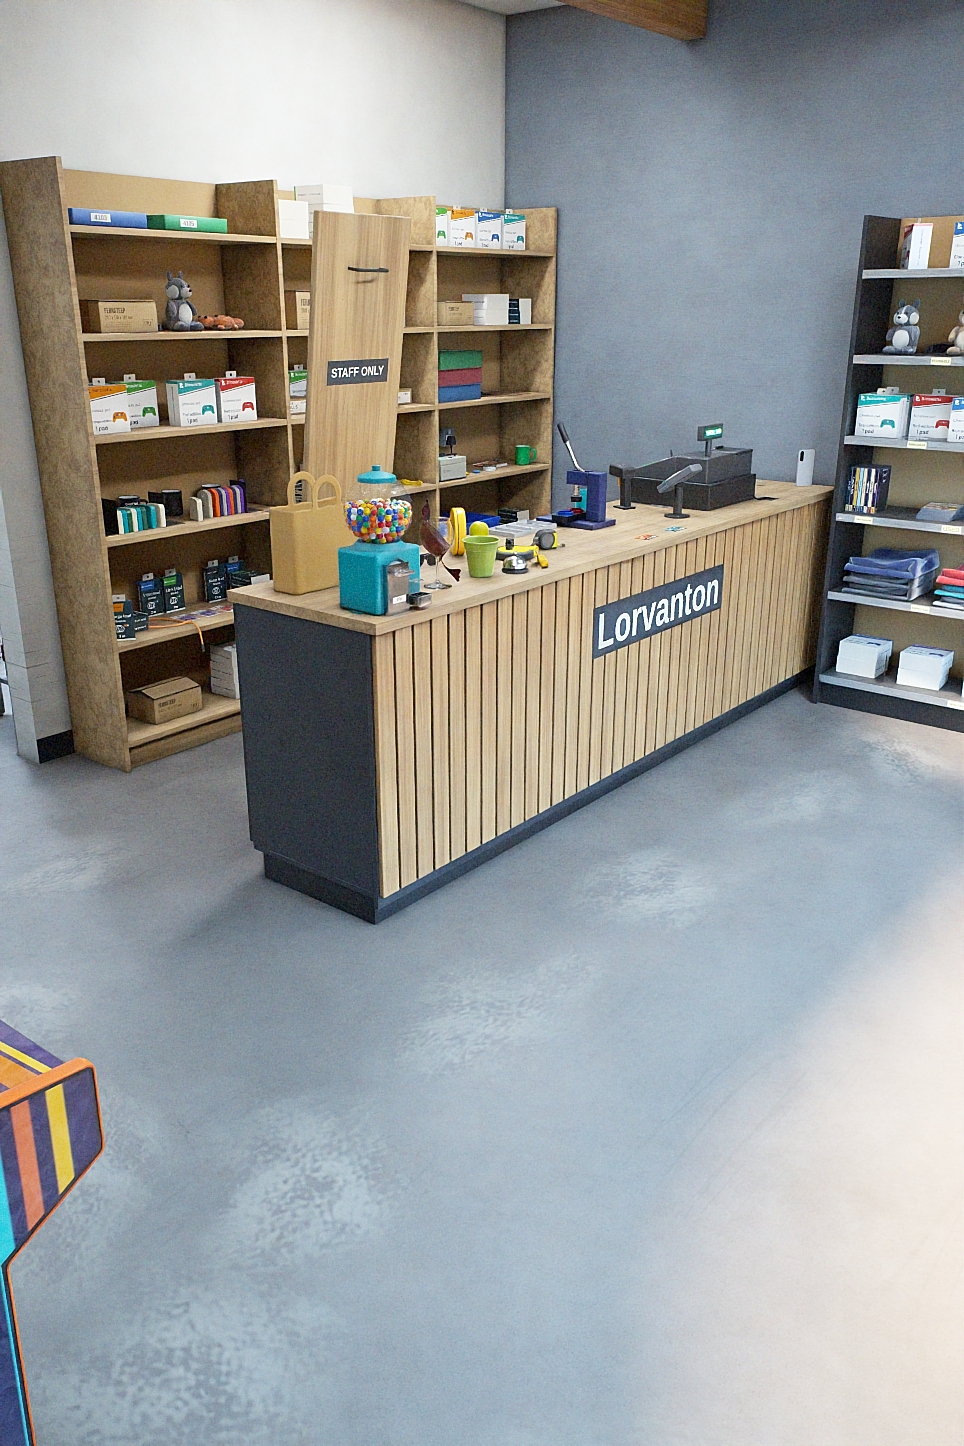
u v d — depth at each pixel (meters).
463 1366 2.015
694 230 5.430
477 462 6.283
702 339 5.543
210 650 5.011
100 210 4.007
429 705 3.333
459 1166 2.469
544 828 4.031
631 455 5.947
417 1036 2.901
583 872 3.729
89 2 4.132
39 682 4.525
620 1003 3.037
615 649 4.072
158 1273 2.205
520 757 3.754
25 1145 1.189
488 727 3.581
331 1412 1.934
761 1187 2.415
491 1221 2.324
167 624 4.662
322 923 3.424
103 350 4.428
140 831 4.016
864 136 4.870
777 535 4.905
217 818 4.116
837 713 5.165
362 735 3.223
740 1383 1.987
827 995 3.076
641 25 4.939
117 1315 2.117
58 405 4.144
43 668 4.526
